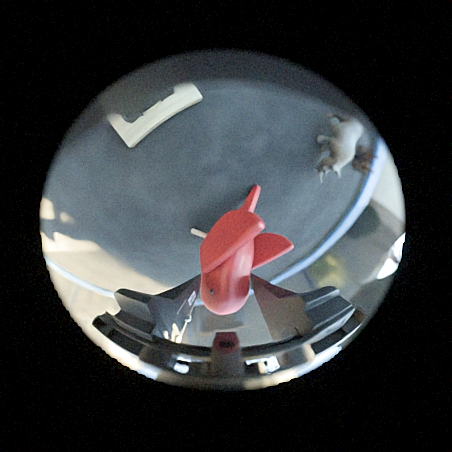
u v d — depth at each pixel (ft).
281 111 0.231
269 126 0.277
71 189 0.201
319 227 0.911
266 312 0.194
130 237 0.504
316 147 0.337
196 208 0.475
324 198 0.605
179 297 0.190
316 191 0.540
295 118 0.247
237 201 0.492
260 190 0.472
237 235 0.236
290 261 1.453
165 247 0.618
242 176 0.411
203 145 0.304
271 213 0.591
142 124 0.183
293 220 0.690
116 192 0.322
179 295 0.192
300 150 0.350
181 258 0.734
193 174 0.369
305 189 0.514
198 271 0.945
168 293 0.191
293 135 0.302
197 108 0.210
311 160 0.388
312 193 0.546
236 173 0.398
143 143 0.244
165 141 0.264
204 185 0.409
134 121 0.165
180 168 0.343
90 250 0.495
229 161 0.360
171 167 0.332
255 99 0.201
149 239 0.545
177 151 0.299
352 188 0.605
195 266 0.859
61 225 0.256
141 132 0.199
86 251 0.491
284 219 0.657
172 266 0.804
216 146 0.314
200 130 0.266
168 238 0.569
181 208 0.458
